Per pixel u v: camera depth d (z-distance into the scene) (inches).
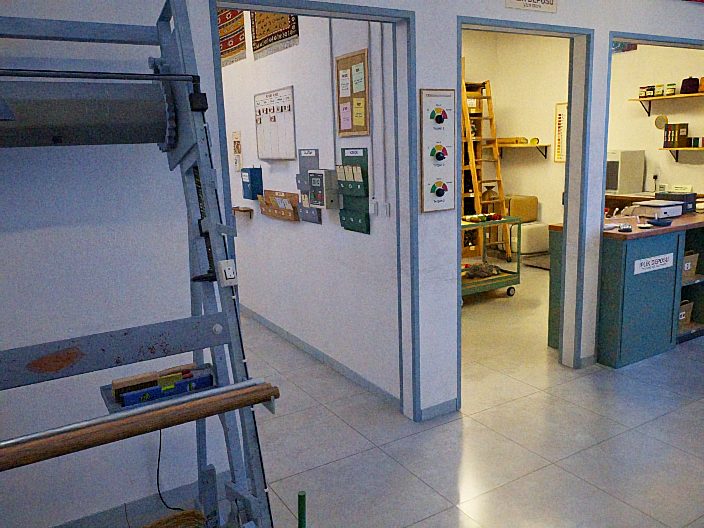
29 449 53.18
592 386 142.83
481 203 277.83
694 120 227.30
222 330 70.54
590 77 139.51
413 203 118.52
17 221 83.51
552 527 91.87
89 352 63.27
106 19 85.43
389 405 136.48
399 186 121.78
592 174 145.20
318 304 163.51
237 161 200.76
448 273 126.12
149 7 88.13
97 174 87.92
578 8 134.12
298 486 105.37
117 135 74.95
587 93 140.20
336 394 143.51
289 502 100.74
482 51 304.62
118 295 92.07
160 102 75.88
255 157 189.05
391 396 135.97
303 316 173.17
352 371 150.69
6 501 88.27
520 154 304.68
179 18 73.63
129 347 65.28
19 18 73.82
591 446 115.34
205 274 73.95
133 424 57.43
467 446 117.01
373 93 126.91
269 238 187.81
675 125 226.97
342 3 104.08
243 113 193.00
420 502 99.43
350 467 110.94
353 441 120.58
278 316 189.84
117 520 96.95
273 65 168.43
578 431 121.36
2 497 87.91
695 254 169.27
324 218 153.81
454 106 119.61
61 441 54.45
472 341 177.65
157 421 58.36
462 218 223.91
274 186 179.03
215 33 93.58
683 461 108.94
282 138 168.67
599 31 138.80
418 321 123.79
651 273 154.44
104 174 88.41
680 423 123.17
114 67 86.92
